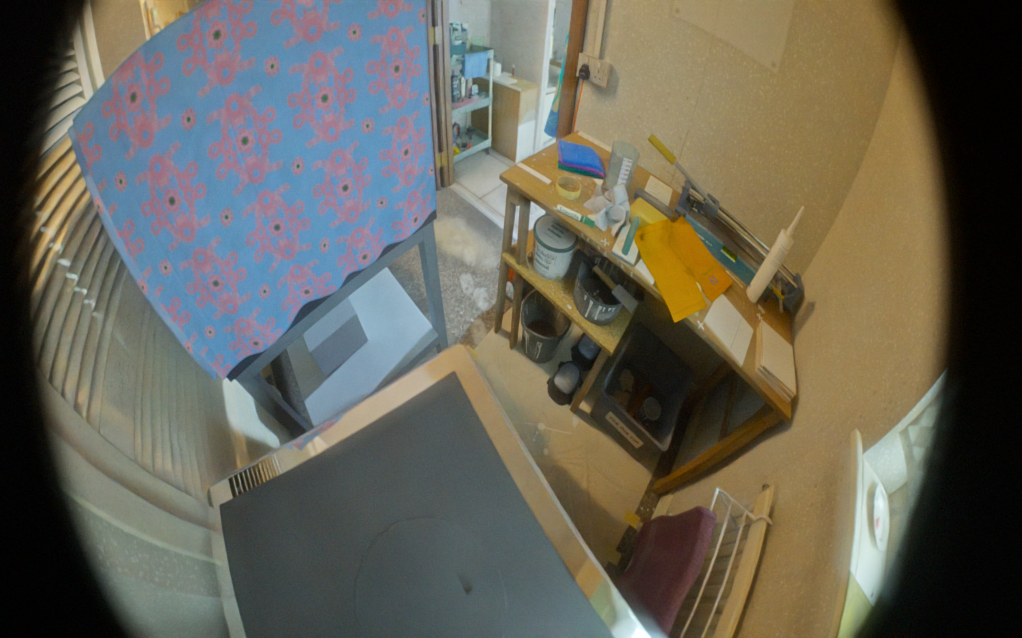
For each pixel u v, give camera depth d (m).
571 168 0.957
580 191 0.893
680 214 0.844
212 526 0.243
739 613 0.223
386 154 0.619
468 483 0.368
